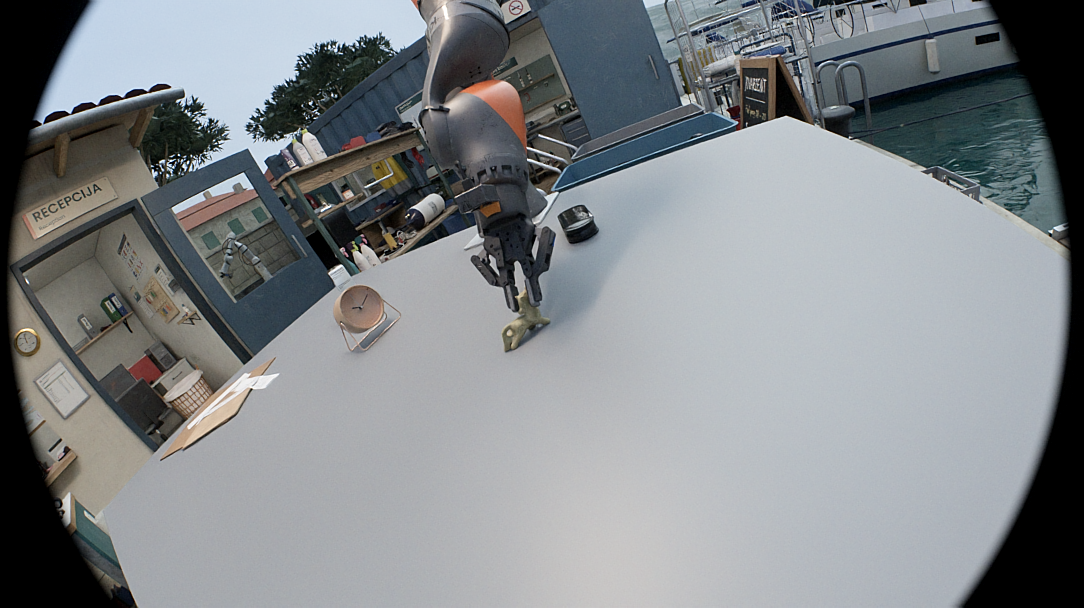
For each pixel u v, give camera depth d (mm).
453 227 4167
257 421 649
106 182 1788
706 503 212
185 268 2304
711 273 429
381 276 1295
